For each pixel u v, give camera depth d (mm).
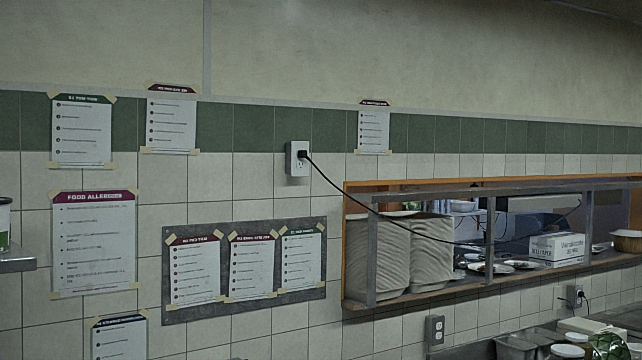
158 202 1792
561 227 6015
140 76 1739
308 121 2092
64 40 1613
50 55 1595
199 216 1872
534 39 2815
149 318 1797
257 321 2018
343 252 2213
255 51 1954
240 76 1927
